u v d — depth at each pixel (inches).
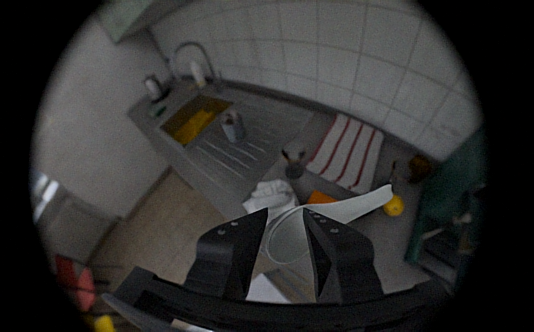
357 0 9.90
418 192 15.57
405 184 16.61
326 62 18.73
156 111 38.12
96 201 46.08
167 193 67.32
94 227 50.38
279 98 29.84
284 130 24.90
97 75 30.67
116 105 40.56
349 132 21.65
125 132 47.72
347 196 17.75
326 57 18.11
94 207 51.19
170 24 28.84
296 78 24.37
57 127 26.34
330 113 25.17
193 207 61.32
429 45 8.44
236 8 18.51
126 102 43.10
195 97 37.08
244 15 19.09
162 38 35.68
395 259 12.65
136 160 56.39
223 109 36.31
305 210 4.97
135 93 44.27
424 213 12.63
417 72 11.32
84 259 46.79
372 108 19.23
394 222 14.73
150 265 50.33
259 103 29.74
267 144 23.97
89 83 29.76
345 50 15.61
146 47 38.43
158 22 30.13
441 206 10.27
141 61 39.92
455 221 6.91
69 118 28.75
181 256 51.24
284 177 20.67
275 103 28.92
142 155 57.92
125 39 31.56
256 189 20.48
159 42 38.31
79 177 37.65
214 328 2.21
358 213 5.30
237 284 2.86
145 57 40.21
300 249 5.34
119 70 35.63
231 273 2.55
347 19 12.29
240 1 17.11
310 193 18.90
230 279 2.48
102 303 41.18
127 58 35.61
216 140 26.46
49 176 27.81
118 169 50.77
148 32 35.78
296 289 36.55
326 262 3.58
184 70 44.06
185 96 38.73
